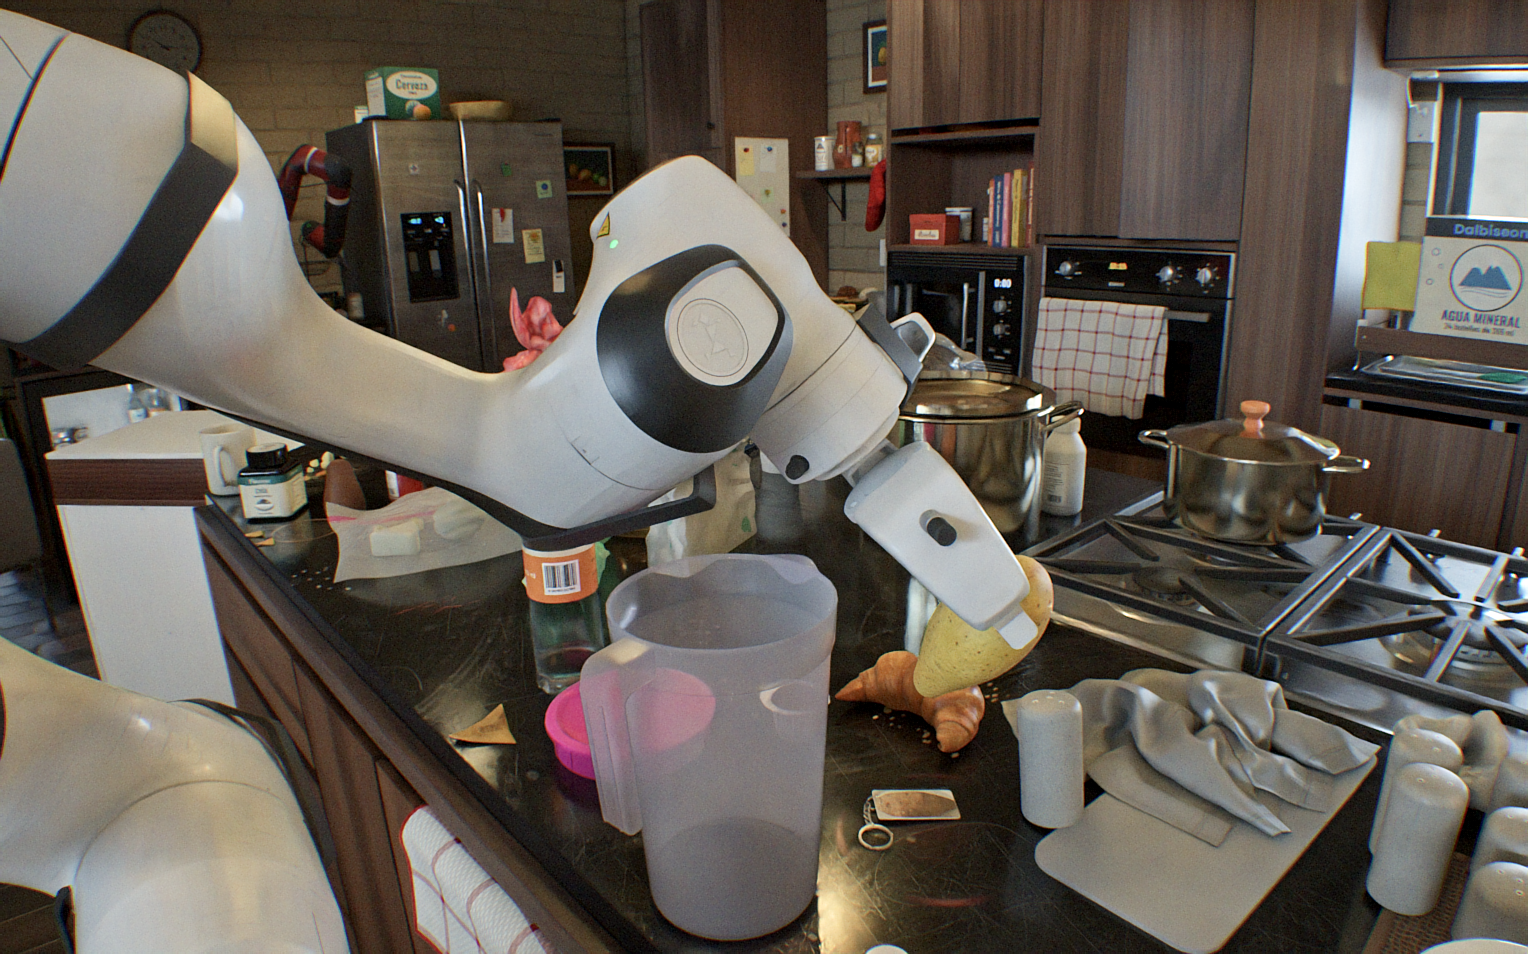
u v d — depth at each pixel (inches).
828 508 54.76
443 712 33.46
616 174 209.73
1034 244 112.96
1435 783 21.15
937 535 16.33
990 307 118.71
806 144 163.58
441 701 34.22
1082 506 53.98
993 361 120.09
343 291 175.10
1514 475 79.76
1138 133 95.44
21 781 12.79
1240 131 91.63
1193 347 100.00
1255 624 34.40
